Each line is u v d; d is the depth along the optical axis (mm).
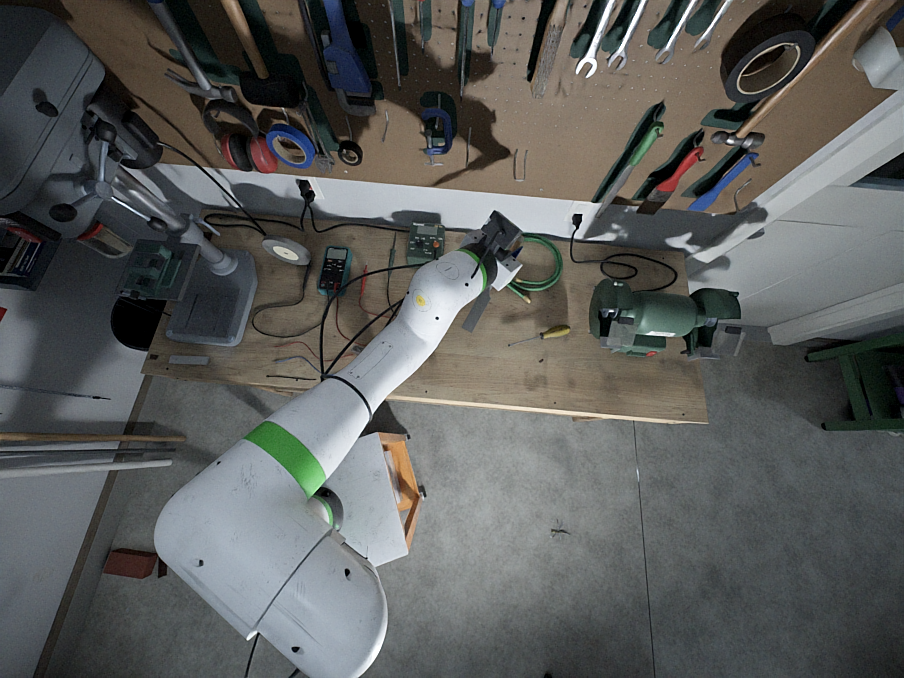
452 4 585
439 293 558
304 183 1055
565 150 852
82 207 644
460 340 1103
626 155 850
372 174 987
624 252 1225
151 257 859
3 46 543
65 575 1474
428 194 1084
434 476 1802
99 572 1609
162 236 1485
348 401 503
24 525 1309
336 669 326
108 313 1558
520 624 1612
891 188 1036
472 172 947
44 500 1369
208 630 1568
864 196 1063
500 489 1792
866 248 1299
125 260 1616
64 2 632
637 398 1062
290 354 1071
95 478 1566
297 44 668
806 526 1783
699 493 1817
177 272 875
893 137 758
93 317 1494
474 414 1909
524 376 1072
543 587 1661
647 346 1037
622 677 1561
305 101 740
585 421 1916
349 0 592
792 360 2068
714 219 1083
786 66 586
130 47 700
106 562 1637
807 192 929
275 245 1059
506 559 1693
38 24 561
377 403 558
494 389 1057
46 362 1333
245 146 888
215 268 1102
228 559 342
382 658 1555
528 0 576
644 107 730
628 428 1911
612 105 731
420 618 1607
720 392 1992
